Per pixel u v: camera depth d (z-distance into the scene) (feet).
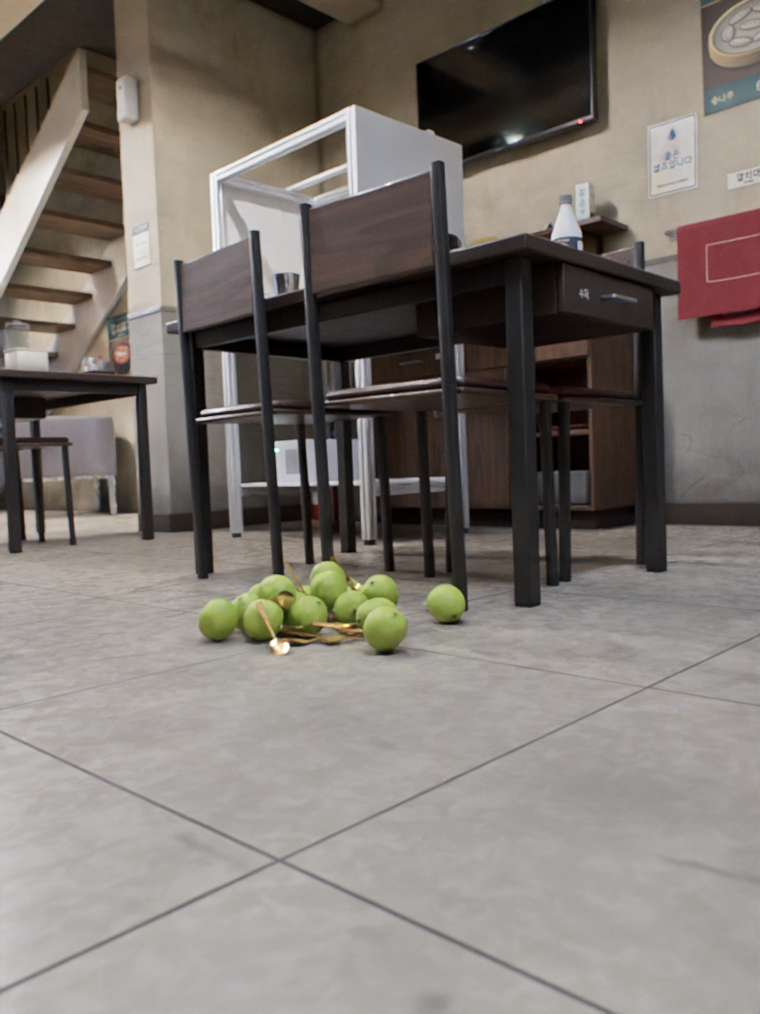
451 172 11.062
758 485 10.724
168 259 13.532
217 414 7.400
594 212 11.775
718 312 10.647
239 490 12.099
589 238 12.112
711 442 11.106
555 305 5.608
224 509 14.327
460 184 11.193
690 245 10.865
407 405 6.272
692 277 10.875
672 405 11.442
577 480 11.262
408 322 7.747
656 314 6.791
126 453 21.383
